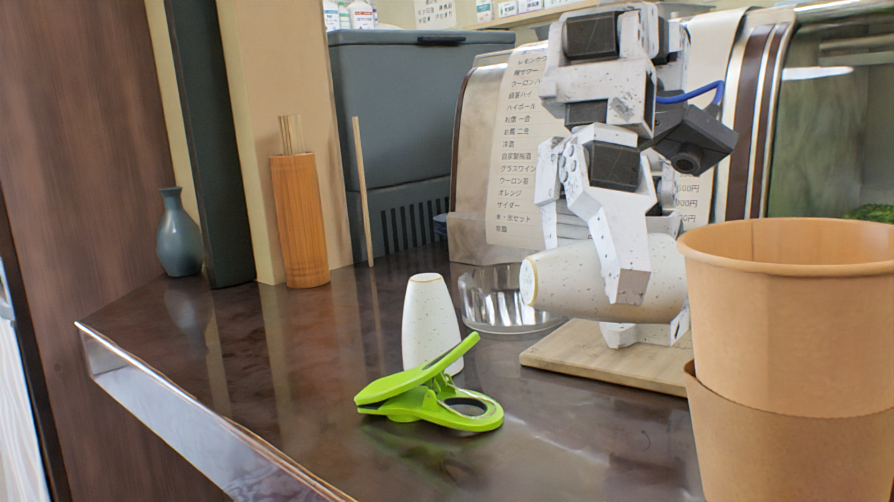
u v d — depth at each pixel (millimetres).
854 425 234
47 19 921
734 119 619
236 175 879
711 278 249
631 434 417
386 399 472
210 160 853
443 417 437
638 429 422
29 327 944
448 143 1129
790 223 296
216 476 523
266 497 454
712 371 261
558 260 339
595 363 505
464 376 529
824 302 224
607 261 323
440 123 1112
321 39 895
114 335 719
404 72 1049
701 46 653
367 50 997
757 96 606
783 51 599
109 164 994
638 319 347
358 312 724
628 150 347
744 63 616
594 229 336
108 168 993
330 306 756
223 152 864
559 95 375
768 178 604
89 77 964
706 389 265
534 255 347
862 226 277
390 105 1037
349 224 1044
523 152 805
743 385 248
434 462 405
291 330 683
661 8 829
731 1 1949
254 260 910
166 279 967
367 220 922
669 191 477
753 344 240
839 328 225
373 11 4798
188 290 890
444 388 472
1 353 1109
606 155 344
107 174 993
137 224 1030
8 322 964
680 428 419
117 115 995
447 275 848
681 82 494
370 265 933
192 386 558
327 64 905
